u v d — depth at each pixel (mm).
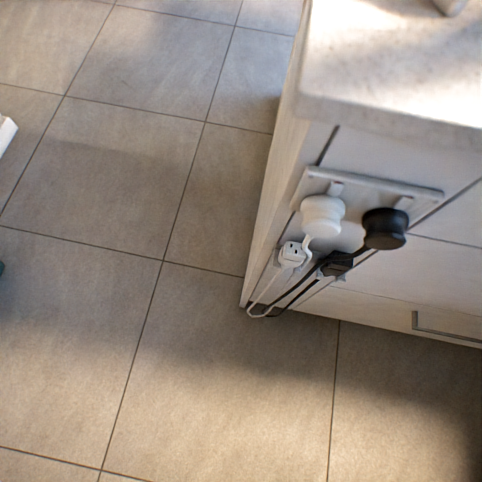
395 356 967
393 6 206
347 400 915
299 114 190
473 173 234
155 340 954
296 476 840
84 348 936
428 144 217
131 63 1374
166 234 1084
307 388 923
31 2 1493
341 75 181
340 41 192
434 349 980
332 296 647
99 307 983
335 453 864
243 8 1544
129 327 965
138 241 1070
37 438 846
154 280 1023
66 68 1348
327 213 280
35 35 1413
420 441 884
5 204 1099
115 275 1023
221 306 1001
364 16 201
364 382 935
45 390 890
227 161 1205
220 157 1210
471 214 283
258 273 607
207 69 1380
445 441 887
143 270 1033
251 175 1186
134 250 1057
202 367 932
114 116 1262
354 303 665
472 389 941
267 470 843
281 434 876
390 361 961
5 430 850
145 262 1044
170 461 840
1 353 920
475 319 595
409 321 718
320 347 968
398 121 179
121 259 1044
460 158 223
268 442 867
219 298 1010
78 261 1034
